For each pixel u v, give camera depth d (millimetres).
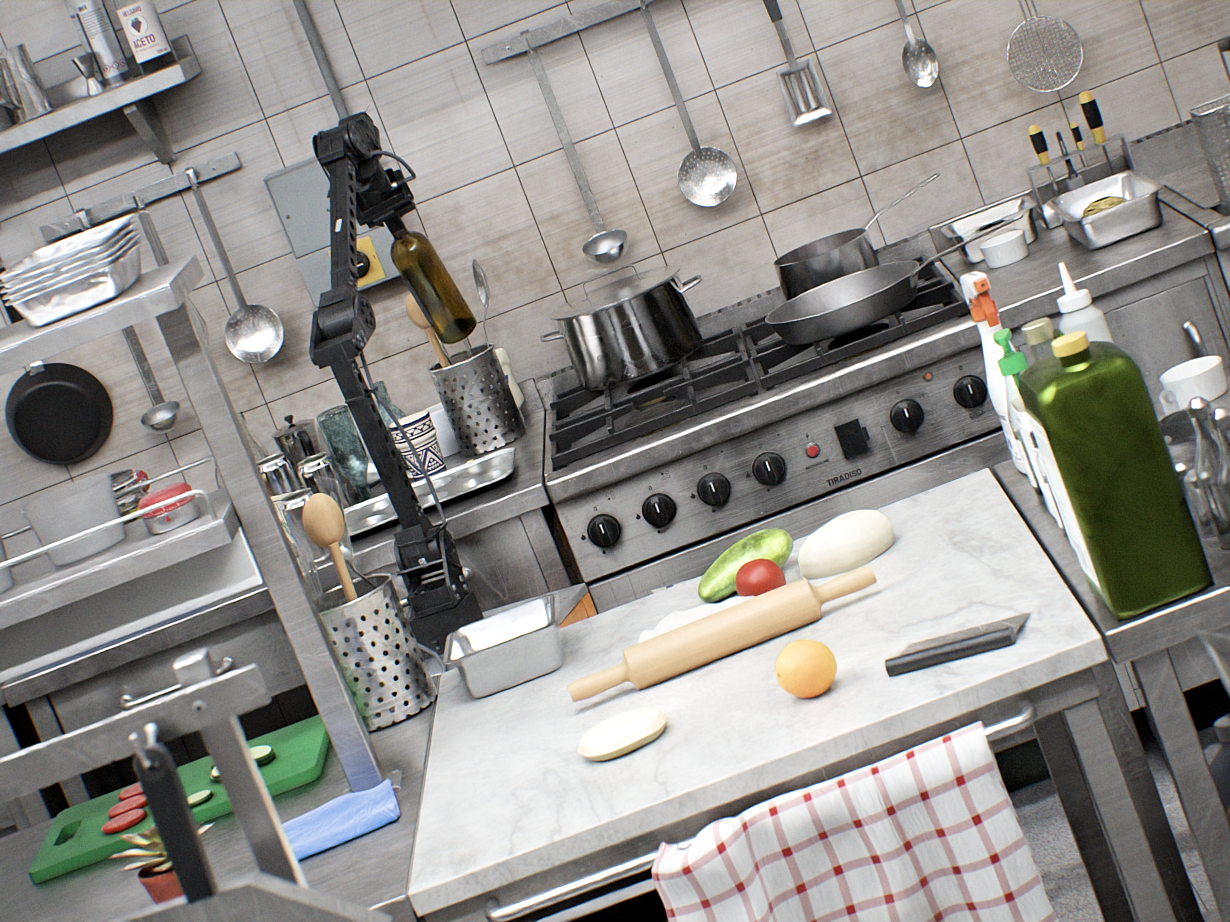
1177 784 3360
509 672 3997
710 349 5705
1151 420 3277
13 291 3564
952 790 3275
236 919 2262
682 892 3293
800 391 5200
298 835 3693
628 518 5265
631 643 3999
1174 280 5206
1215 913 4269
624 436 5282
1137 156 5812
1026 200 5722
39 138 5578
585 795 3444
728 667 3723
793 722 3416
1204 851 3375
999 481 4144
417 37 5797
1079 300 4076
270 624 5294
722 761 3376
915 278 5322
